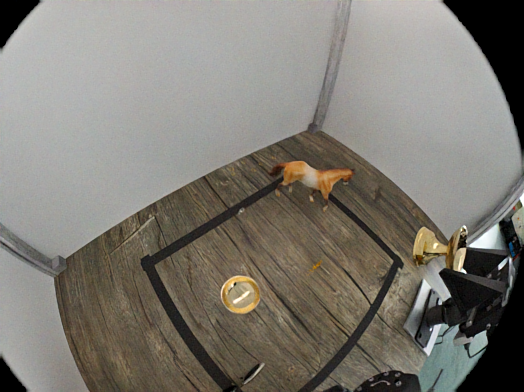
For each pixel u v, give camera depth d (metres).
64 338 0.200
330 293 0.337
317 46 0.418
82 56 0.138
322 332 0.283
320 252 0.401
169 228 0.438
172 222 0.449
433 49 0.153
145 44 0.199
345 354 0.242
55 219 0.274
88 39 0.122
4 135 0.089
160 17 0.171
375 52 0.346
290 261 0.389
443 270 0.099
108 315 0.282
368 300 0.314
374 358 0.218
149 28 0.178
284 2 0.244
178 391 0.198
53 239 0.290
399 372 0.065
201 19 0.215
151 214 0.463
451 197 0.338
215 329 0.295
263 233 0.435
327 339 0.271
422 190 0.457
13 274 0.140
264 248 0.410
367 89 0.471
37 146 0.166
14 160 0.131
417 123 0.370
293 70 0.455
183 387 0.206
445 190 0.357
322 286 0.348
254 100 0.465
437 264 0.333
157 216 0.460
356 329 0.275
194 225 0.446
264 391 0.208
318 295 0.336
